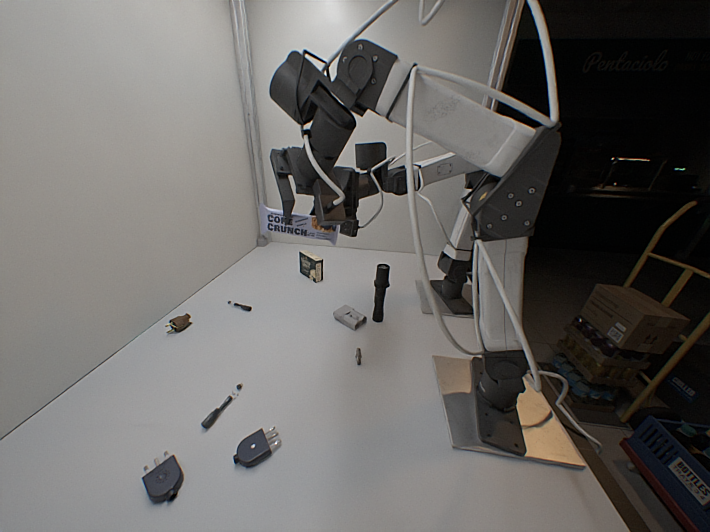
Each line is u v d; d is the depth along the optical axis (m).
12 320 0.404
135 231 0.595
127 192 0.568
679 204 3.391
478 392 0.482
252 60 0.942
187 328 0.659
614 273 3.120
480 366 0.551
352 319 0.678
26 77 0.395
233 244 1.005
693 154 3.599
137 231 0.600
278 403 0.476
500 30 0.802
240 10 0.851
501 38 0.791
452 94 0.289
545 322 2.159
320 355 0.589
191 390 0.495
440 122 0.303
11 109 0.382
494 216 0.312
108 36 0.501
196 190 0.778
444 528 0.326
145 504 0.338
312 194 0.408
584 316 1.426
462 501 0.352
